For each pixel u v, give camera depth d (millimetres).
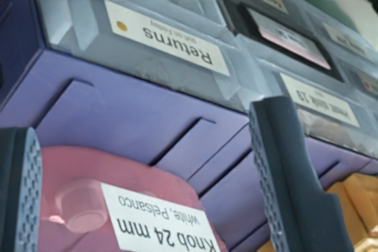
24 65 225
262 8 384
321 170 359
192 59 262
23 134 156
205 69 324
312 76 368
